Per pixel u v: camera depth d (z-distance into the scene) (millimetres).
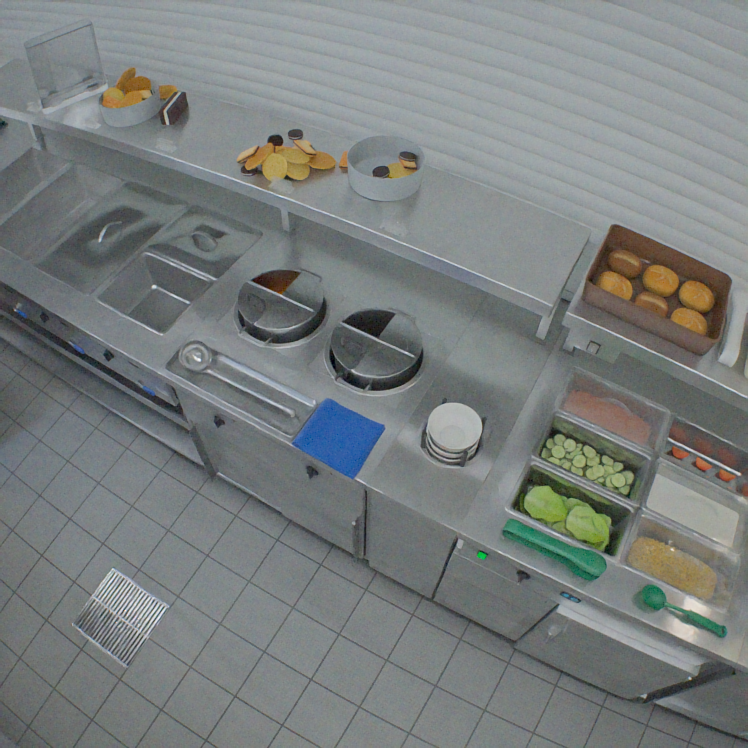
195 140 1692
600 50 1298
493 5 1337
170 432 2452
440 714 2069
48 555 2297
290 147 1635
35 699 1963
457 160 1771
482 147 1691
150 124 1743
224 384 1733
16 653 2054
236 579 2313
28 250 2294
